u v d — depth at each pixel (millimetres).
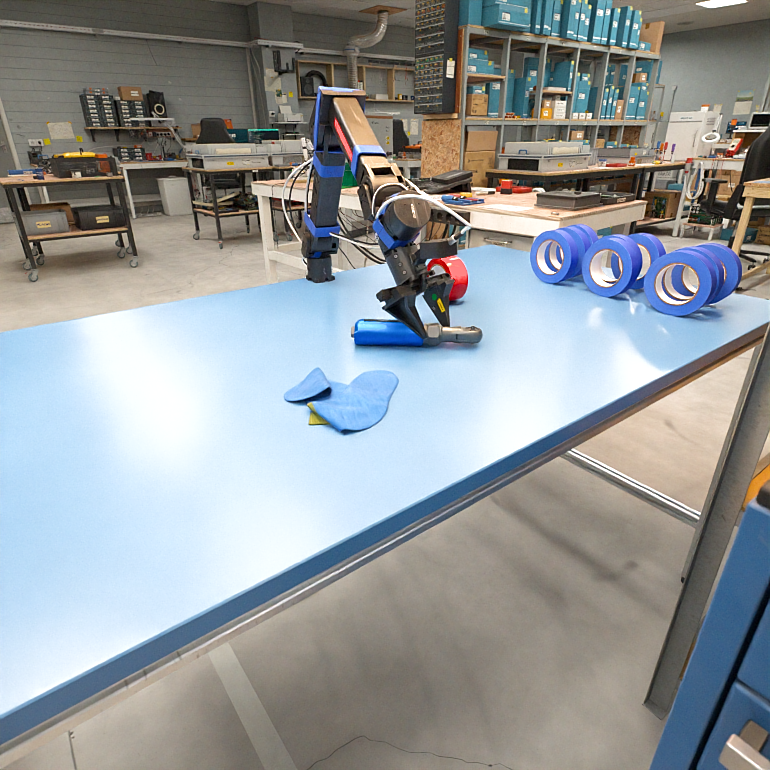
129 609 394
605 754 1019
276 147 5701
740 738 300
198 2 7867
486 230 2319
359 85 9690
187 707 1110
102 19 7252
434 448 592
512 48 5132
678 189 7807
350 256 5201
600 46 5307
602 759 1011
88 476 549
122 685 386
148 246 5768
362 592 1384
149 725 1077
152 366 811
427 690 1139
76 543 459
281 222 7268
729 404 2317
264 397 712
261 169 5560
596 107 5657
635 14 5387
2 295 4026
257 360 829
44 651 363
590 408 675
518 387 732
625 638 1252
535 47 5340
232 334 938
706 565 927
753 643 302
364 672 1179
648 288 1032
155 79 7871
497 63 11713
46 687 339
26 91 7025
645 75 6017
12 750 347
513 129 12051
